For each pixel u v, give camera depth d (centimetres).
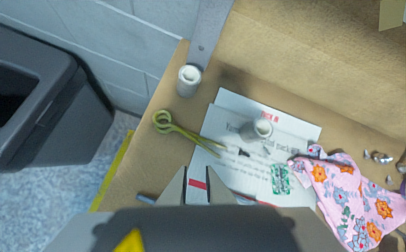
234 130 31.1
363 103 31.2
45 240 87.2
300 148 33.4
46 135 54.7
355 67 25.0
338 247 7.0
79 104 66.7
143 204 24.6
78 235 7.4
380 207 34.0
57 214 91.3
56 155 65.6
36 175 93.9
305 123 34.1
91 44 50.3
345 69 25.8
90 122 81.4
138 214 6.1
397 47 20.7
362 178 35.1
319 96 33.2
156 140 27.6
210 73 33.8
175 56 32.9
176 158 27.5
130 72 59.0
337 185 30.0
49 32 51.6
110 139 108.0
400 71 23.4
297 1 19.6
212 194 12.7
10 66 48.8
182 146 28.3
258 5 21.3
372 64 23.8
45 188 93.2
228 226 5.6
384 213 33.5
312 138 34.5
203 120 30.5
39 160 57.4
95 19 39.8
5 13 49.5
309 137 34.4
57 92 51.7
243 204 7.0
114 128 110.5
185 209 6.5
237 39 27.0
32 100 47.1
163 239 5.1
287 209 9.0
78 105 66.3
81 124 74.2
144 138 27.2
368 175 35.9
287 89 34.3
